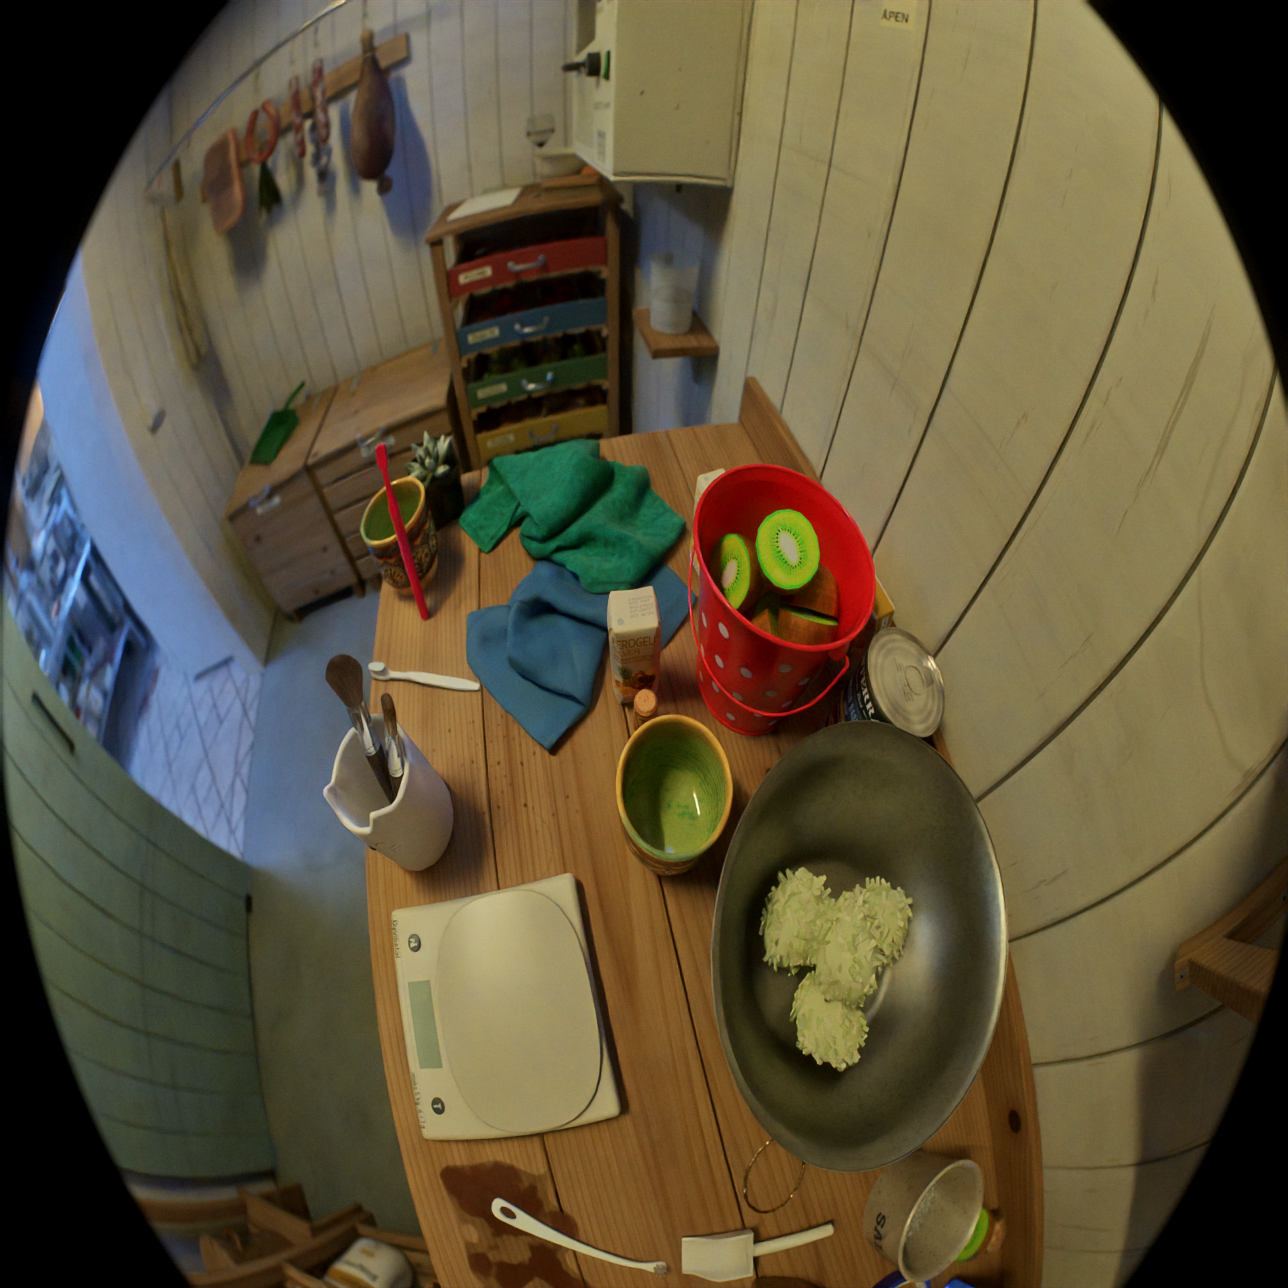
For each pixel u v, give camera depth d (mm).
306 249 847
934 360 286
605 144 457
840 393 431
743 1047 267
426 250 1115
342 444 1050
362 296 1108
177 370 603
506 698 421
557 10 627
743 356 636
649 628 349
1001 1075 235
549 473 523
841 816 359
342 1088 766
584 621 453
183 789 1023
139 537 661
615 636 348
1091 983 164
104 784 314
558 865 361
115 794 359
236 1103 490
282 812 1106
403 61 557
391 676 420
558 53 757
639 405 1399
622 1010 311
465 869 350
